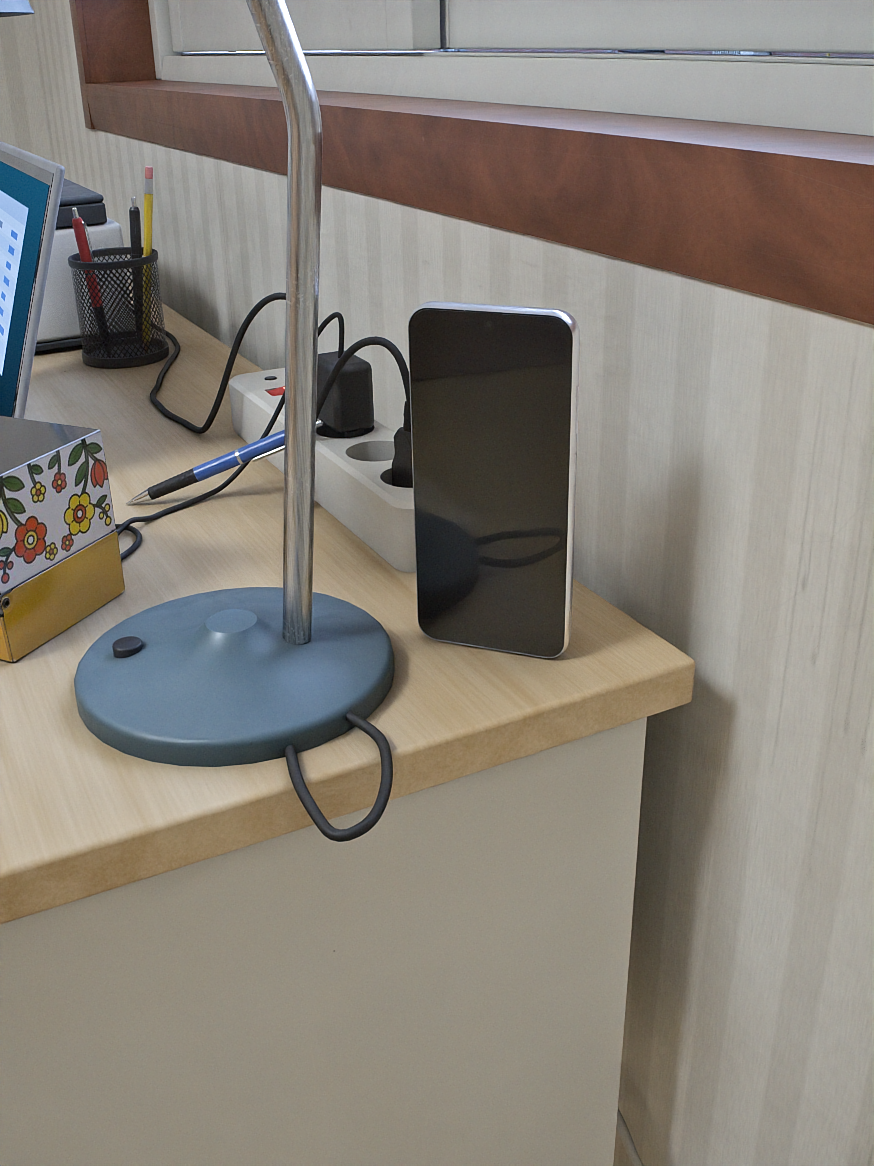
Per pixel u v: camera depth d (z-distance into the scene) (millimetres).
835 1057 573
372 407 734
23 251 769
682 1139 731
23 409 749
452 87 880
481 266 718
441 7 966
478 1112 628
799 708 542
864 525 480
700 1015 680
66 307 1111
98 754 493
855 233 440
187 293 1341
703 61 660
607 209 578
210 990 505
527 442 514
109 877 447
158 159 1330
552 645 553
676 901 677
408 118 743
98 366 1068
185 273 1331
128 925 472
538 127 614
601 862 595
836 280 456
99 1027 485
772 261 485
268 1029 531
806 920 571
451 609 565
